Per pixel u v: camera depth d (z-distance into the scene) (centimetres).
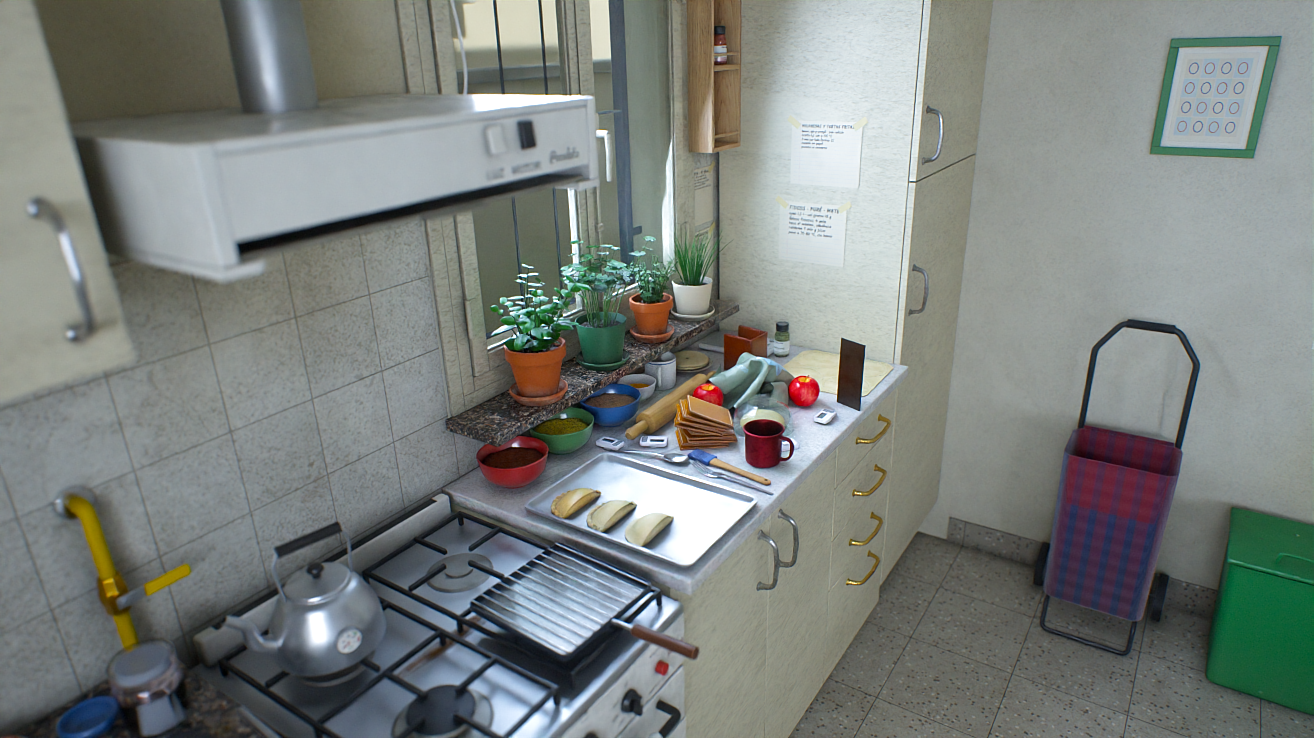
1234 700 231.3
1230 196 225.7
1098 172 241.5
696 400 192.3
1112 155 238.1
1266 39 209.5
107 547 116.9
